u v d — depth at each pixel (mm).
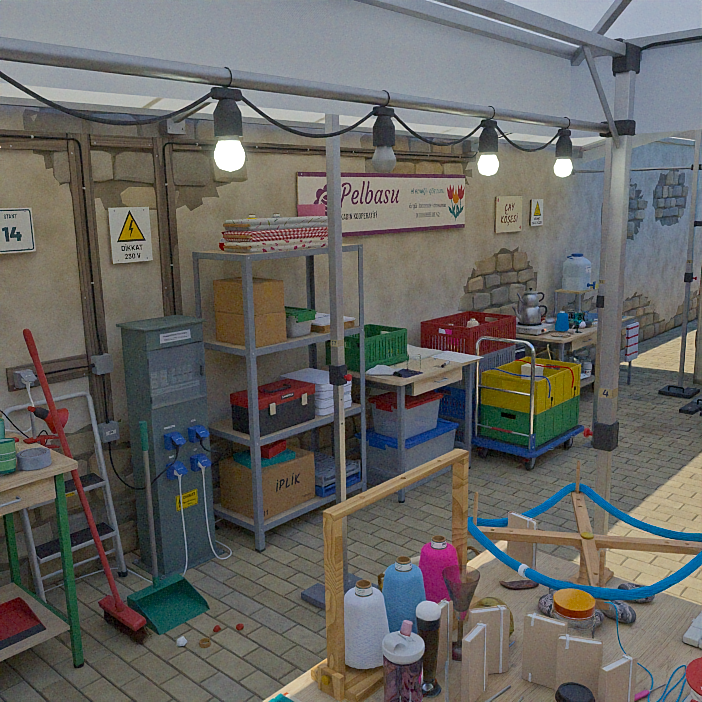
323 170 4229
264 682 2602
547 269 6415
